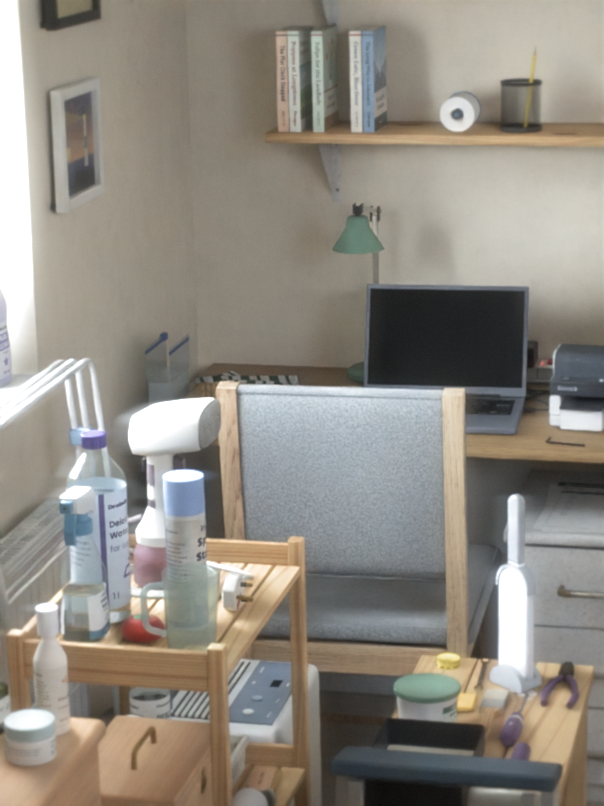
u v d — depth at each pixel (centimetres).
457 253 430.8
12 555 327.2
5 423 309.1
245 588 303.7
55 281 362.2
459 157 425.5
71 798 258.4
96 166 373.9
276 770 319.3
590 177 420.2
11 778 250.4
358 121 411.2
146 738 295.2
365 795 292.9
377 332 413.6
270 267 441.1
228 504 365.0
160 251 420.8
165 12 417.7
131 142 400.0
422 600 376.4
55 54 357.8
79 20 360.0
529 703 328.0
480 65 419.6
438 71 422.0
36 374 355.9
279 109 414.4
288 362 445.6
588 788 405.2
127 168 398.2
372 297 414.2
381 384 412.9
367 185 431.5
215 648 270.7
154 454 299.3
